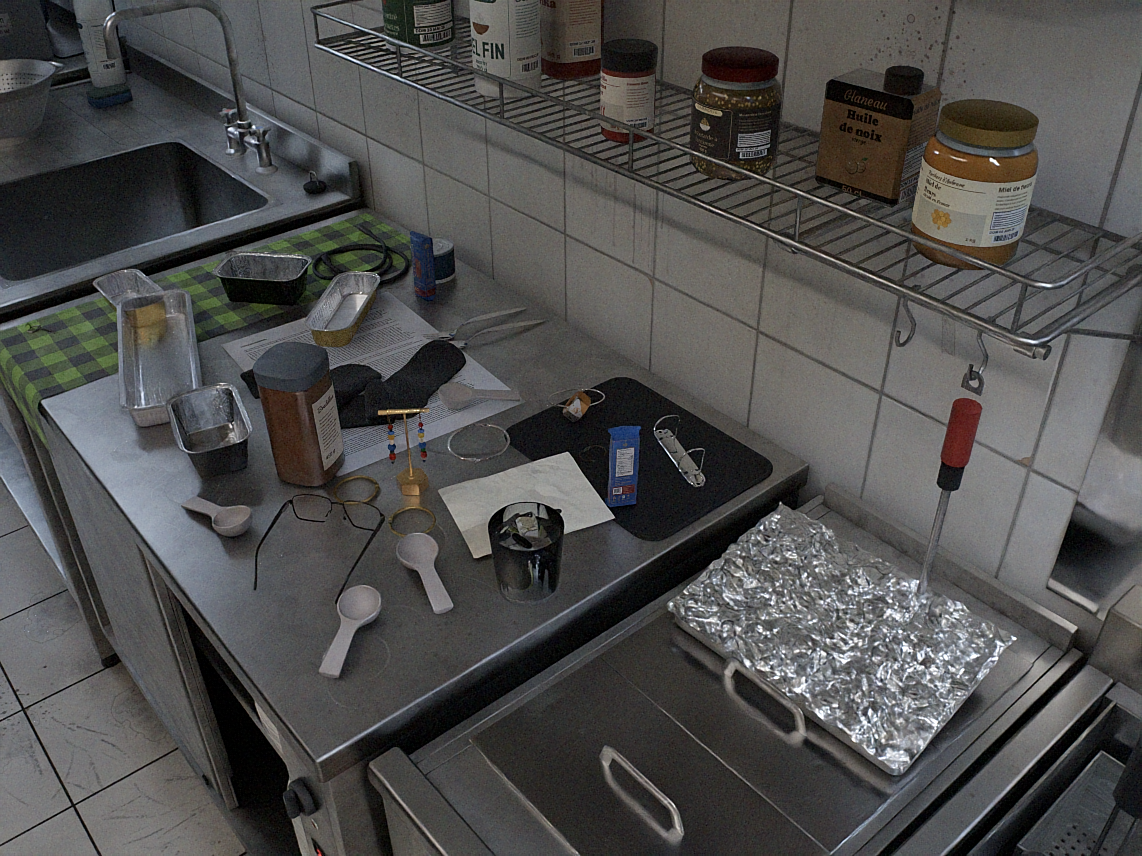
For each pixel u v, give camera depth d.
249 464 1.406
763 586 1.192
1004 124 0.850
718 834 0.984
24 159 2.323
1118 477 1.075
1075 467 1.114
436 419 1.487
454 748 1.076
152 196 2.433
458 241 1.925
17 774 2.019
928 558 1.047
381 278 1.843
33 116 2.391
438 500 1.341
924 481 1.286
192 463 1.367
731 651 1.131
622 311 1.626
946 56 1.051
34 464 1.931
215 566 1.243
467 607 1.185
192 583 1.220
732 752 1.061
